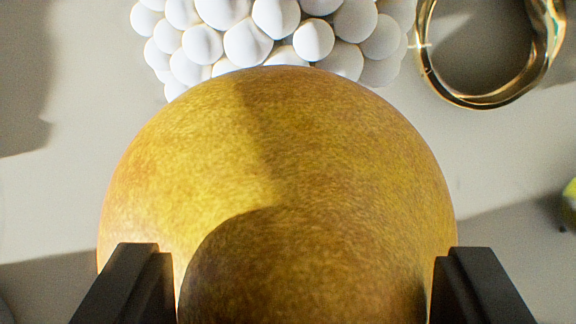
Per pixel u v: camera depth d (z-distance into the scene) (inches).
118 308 2.91
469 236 13.48
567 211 12.60
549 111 12.65
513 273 13.98
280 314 3.12
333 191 3.71
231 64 8.55
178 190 4.10
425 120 12.39
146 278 3.27
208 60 8.45
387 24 8.54
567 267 14.10
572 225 12.59
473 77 12.18
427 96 12.21
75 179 11.93
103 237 4.64
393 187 4.06
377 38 8.52
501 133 12.69
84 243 12.43
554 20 11.23
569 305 14.50
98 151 11.79
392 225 3.69
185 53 8.54
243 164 3.96
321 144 4.06
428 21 11.09
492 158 12.87
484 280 3.13
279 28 8.03
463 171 12.90
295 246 3.33
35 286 12.64
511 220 13.47
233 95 4.45
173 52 8.89
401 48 9.59
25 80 11.16
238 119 4.26
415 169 4.42
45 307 12.83
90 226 12.32
